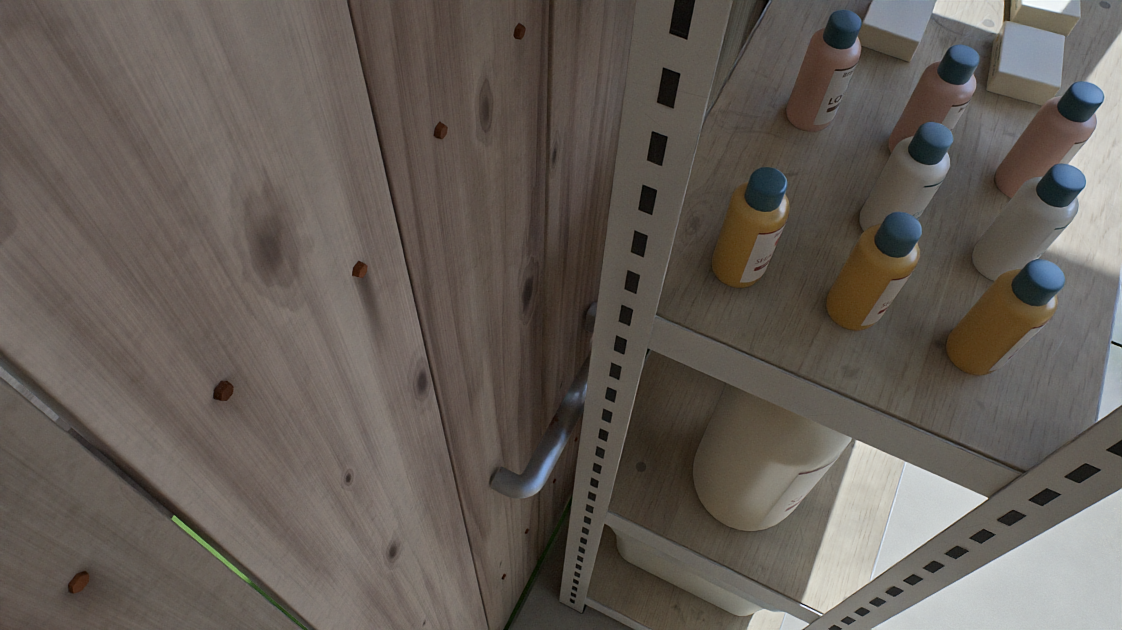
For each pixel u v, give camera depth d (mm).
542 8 386
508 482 693
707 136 591
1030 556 1319
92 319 203
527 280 555
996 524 519
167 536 272
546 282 605
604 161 615
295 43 232
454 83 334
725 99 611
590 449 725
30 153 169
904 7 641
